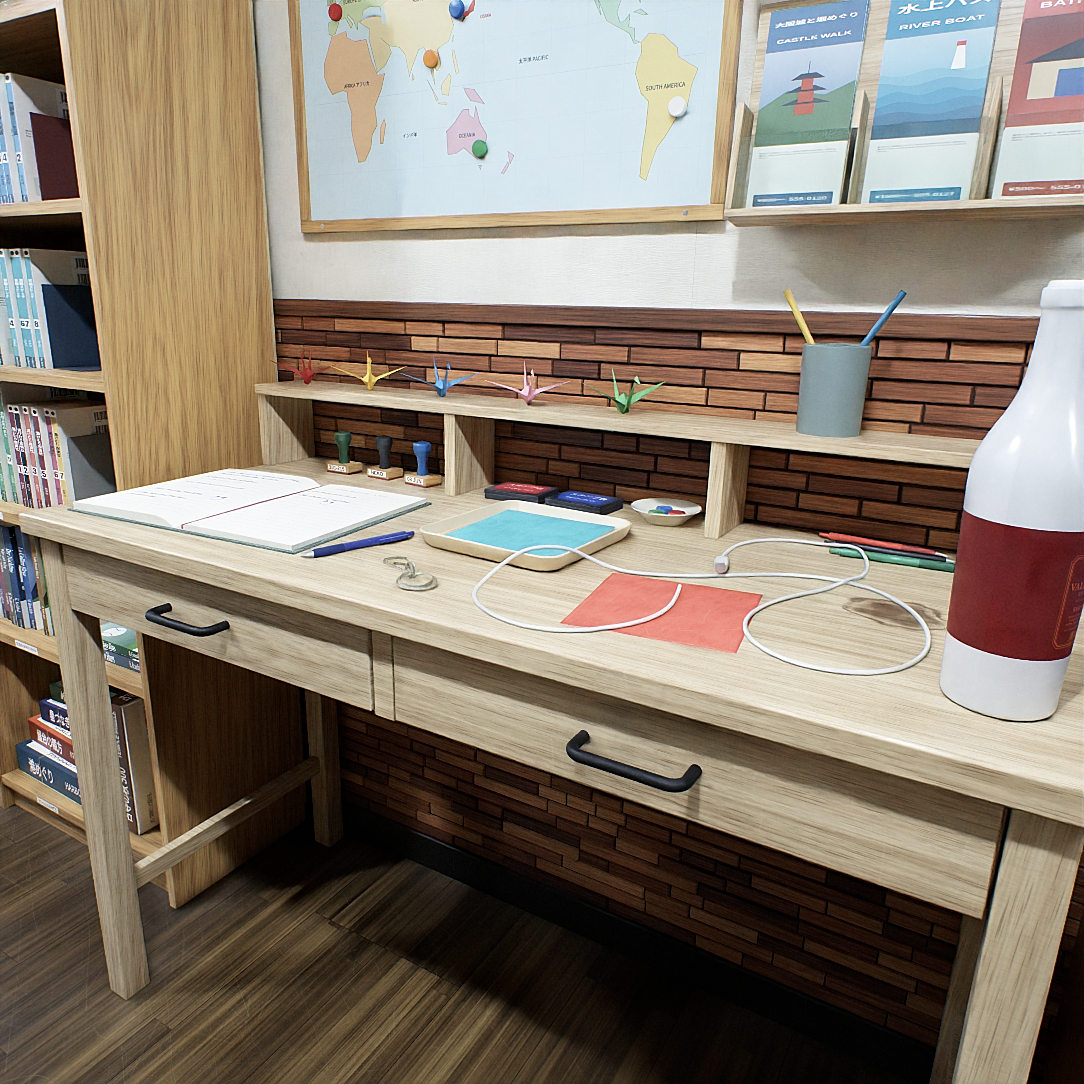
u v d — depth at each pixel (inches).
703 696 23.01
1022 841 20.10
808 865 43.89
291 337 54.28
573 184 41.71
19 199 48.51
